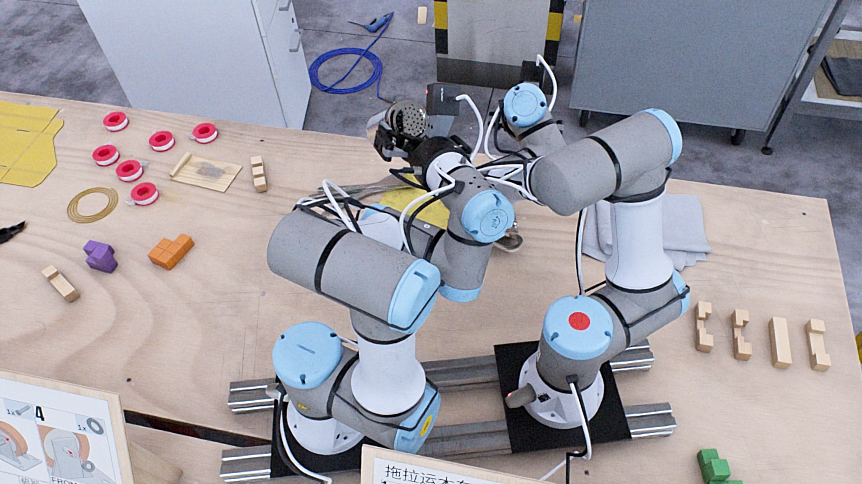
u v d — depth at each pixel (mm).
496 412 1016
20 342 1117
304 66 2644
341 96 2756
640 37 2182
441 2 2488
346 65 2890
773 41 2091
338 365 803
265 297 1162
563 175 701
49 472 823
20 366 1087
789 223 1237
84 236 1262
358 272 608
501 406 1022
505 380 999
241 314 1141
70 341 1115
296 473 918
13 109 1507
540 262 1195
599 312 831
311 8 3184
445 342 1096
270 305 1151
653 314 852
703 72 2235
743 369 1050
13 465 832
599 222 1217
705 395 1024
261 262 1211
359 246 623
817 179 2389
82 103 1517
